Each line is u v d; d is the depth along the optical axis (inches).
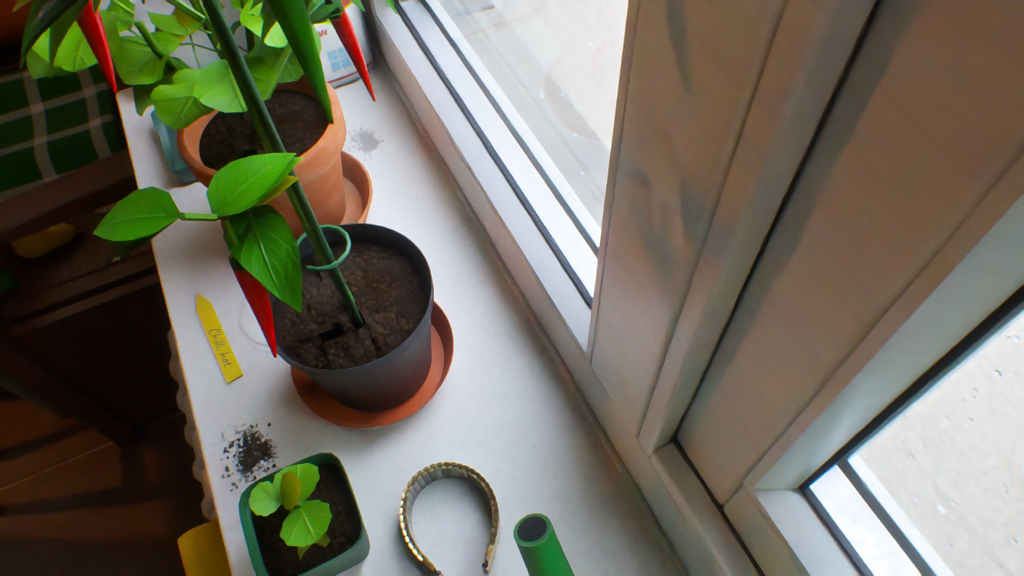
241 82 11.52
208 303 23.24
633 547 18.55
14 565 53.01
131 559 52.97
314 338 18.09
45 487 56.30
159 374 53.07
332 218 23.81
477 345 22.08
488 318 22.61
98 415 52.82
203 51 28.20
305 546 16.10
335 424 20.76
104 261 46.58
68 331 45.36
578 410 20.75
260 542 16.84
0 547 53.79
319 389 21.24
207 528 24.81
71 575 52.47
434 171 26.25
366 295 18.76
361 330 18.13
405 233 24.66
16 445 58.39
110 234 10.50
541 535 13.12
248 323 22.81
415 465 19.98
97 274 46.06
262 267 11.92
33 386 47.18
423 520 19.12
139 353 50.17
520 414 20.74
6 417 59.84
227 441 20.55
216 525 24.93
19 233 37.36
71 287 45.54
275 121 21.80
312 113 22.05
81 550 53.46
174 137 27.49
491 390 21.20
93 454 57.72
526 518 13.60
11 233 37.14
